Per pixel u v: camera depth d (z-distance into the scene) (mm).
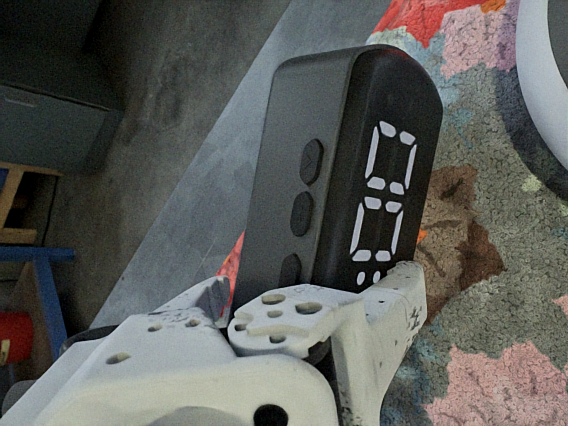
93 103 1789
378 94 131
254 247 150
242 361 71
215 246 270
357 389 98
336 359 99
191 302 137
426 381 166
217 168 275
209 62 1485
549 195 143
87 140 1885
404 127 145
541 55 117
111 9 2085
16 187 2253
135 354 79
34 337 1881
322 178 130
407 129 147
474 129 162
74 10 1862
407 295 120
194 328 85
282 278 136
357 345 95
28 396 86
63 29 1896
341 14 216
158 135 1680
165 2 1729
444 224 167
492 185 156
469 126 163
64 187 2312
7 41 1752
